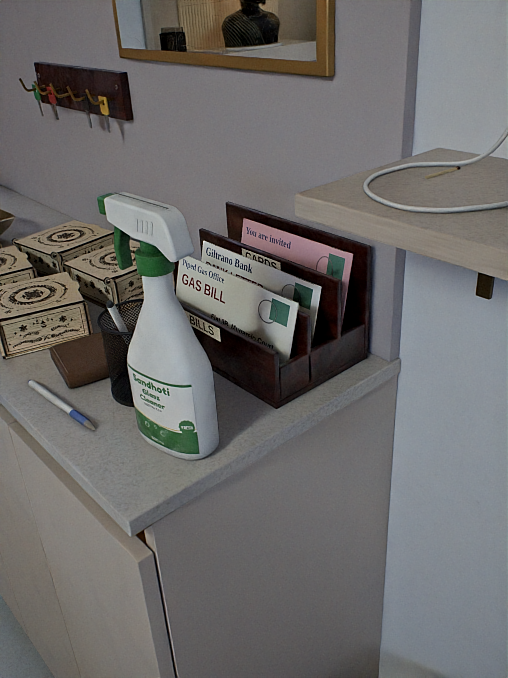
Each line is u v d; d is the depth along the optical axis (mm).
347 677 1000
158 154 994
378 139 671
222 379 761
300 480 733
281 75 743
